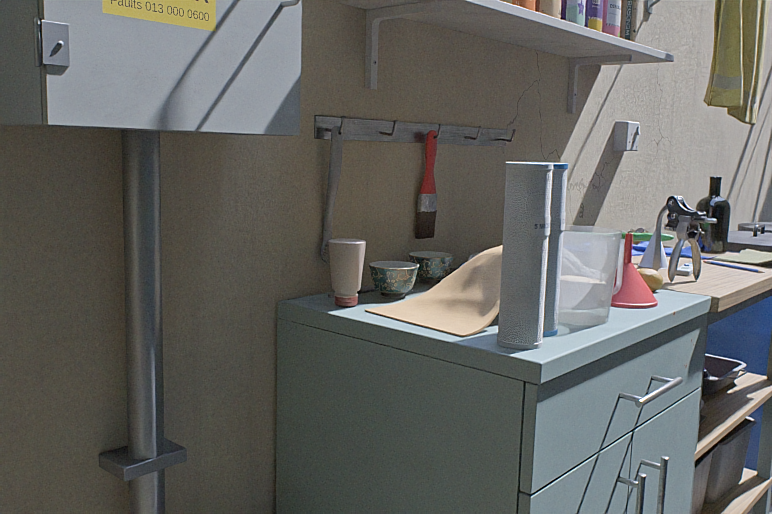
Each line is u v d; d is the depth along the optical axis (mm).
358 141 1385
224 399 1217
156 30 871
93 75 820
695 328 1383
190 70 911
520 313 988
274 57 1007
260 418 1281
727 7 2321
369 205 1428
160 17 872
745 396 1881
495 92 1707
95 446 1052
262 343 1264
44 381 986
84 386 1029
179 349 1140
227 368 1214
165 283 1108
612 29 1883
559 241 1056
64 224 982
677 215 1572
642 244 2052
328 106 1317
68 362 1008
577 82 1996
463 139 1627
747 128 3180
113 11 828
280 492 1303
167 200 1094
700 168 2797
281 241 1270
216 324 1187
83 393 1029
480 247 1734
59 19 785
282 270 1279
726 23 2324
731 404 1816
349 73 1346
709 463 1786
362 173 1403
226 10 940
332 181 1309
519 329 991
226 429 1227
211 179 1148
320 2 1274
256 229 1226
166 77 887
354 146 1378
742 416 1751
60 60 789
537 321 995
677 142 2591
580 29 1565
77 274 1003
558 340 1050
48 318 980
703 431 1630
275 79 1012
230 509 1253
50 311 981
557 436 1002
